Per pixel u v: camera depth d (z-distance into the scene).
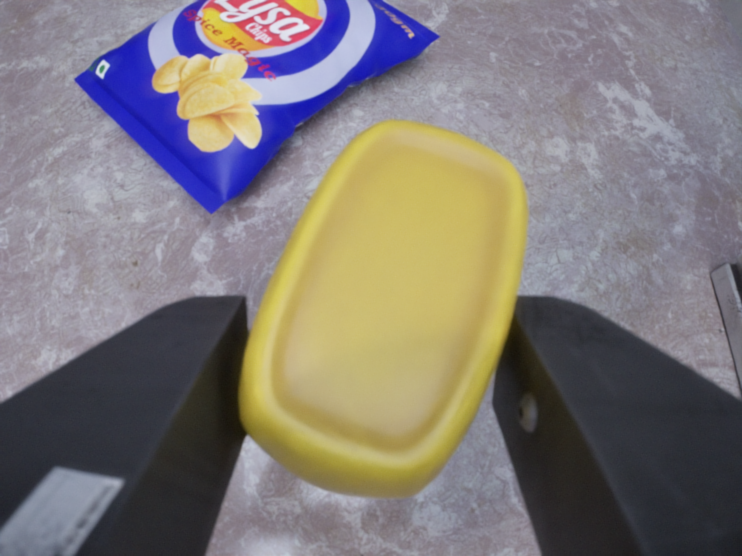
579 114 0.286
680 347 0.238
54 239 0.236
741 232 0.267
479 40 0.302
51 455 0.053
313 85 0.235
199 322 0.086
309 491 0.205
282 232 0.245
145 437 0.057
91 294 0.228
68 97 0.268
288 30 0.234
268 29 0.234
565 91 0.292
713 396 0.063
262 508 0.201
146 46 0.235
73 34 0.286
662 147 0.284
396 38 0.253
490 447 0.216
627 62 0.308
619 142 0.281
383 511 0.204
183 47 0.231
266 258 0.240
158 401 0.064
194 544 0.065
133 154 0.256
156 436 0.057
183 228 0.243
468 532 0.202
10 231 0.236
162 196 0.248
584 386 0.067
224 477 0.081
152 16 0.294
